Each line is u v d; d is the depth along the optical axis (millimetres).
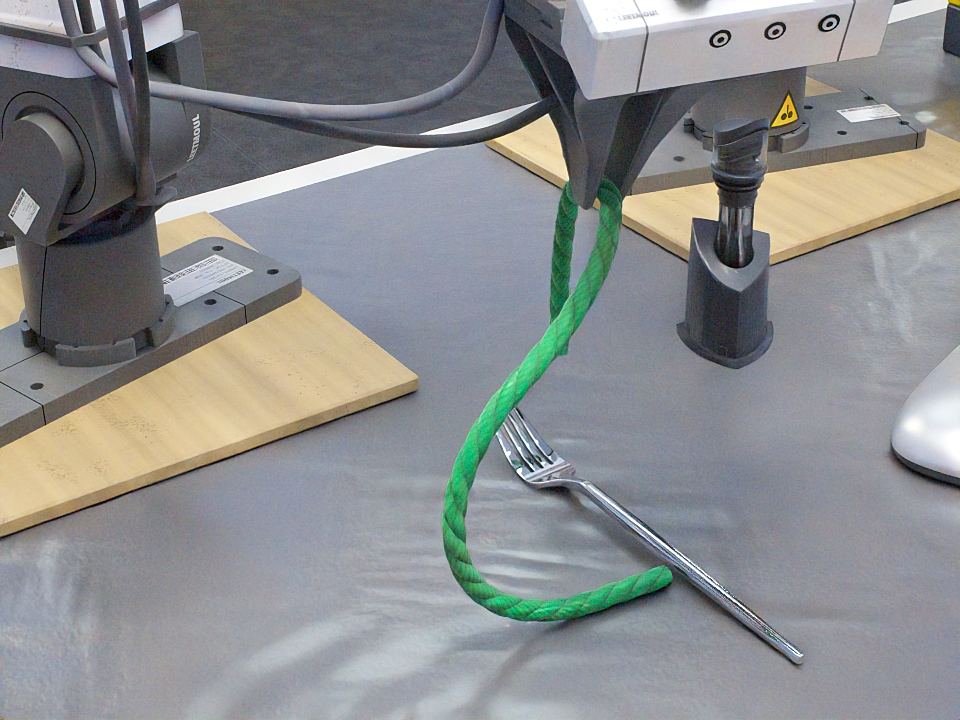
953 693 627
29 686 638
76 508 730
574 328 611
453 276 906
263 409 782
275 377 806
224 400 789
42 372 793
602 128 603
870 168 992
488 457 762
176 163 770
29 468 744
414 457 763
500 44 3352
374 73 3233
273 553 705
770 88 967
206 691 635
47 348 806
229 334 840
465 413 793
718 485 741
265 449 770
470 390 810
